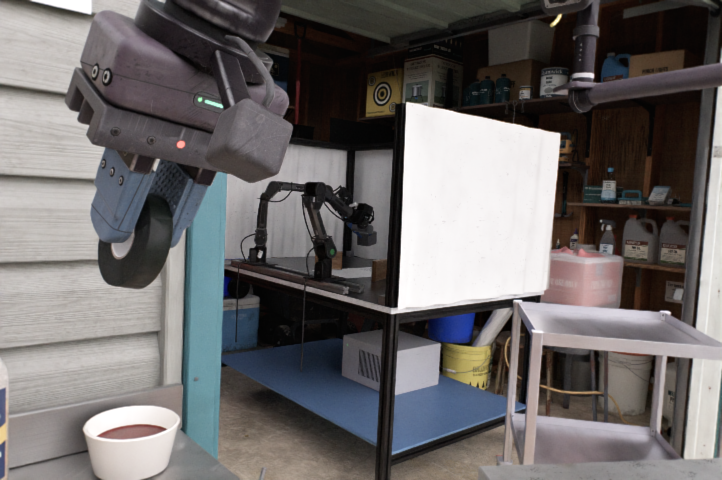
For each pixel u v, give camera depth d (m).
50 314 0.701
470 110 4.102
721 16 2.548
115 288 0.748
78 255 0.715
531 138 2.602
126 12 0.728
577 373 3.675
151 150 0.284
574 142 4.096
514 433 2.203
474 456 2.755
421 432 2.427
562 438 2.231
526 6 3.194
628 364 3.342
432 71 4.301
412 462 2.659
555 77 3.593
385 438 2.194
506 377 4.038
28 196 0.680
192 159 0.301
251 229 3.504
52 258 0.696
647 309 3.706
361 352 3.014
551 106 3.771
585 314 2.316
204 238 0.790
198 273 0.789
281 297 4.209
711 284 2.528
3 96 0.659
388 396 2.185
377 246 3.780
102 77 0.262
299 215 3.728
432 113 2.168
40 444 0.641
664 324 2.192
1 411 0.550
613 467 0.612
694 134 3.502
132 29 0.264
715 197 2.511
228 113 0.225
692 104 3.509
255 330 4.457
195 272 0.786
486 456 2.761
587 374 3.667
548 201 2.722
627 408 3.406
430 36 3.881
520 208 2.602
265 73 0.228
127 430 0.667
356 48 5.547
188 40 0.265
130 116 0.269
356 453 2.723
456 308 2.402
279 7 0.289
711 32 2.591
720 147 2.489
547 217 2.726
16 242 0.670
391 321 2.161
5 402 0.555
